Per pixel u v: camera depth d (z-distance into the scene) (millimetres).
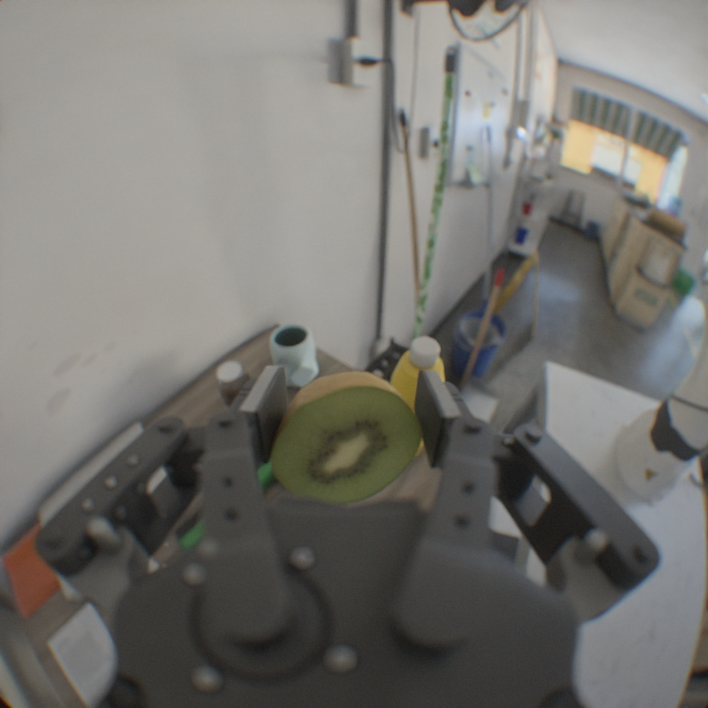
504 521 921
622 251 2173
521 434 75
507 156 1680
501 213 2201
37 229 209
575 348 1833
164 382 504
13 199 157
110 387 403
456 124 923
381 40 472
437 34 581
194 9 185
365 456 106
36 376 271
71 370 328
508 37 931
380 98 594
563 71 2438
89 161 230
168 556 302
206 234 454
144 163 302
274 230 574
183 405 506
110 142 241
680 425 246
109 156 251
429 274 701
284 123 452
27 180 164
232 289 557
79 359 336
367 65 444
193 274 469
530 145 2308
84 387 357
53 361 295
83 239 278
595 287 2541
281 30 312
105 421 410
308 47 373
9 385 227
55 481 325
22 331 235
